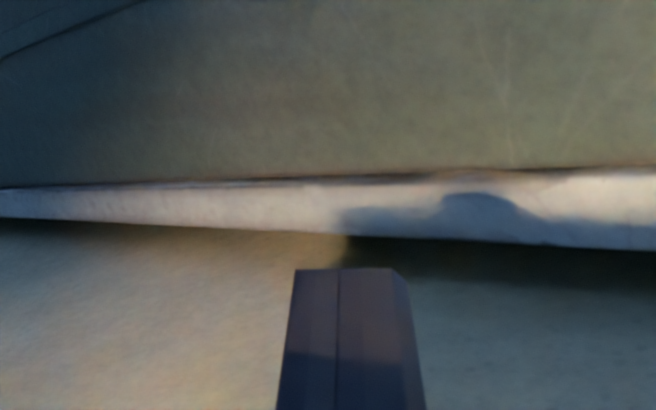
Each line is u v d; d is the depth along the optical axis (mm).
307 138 237
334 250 309
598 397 174
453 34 183
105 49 307
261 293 298
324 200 242
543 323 208
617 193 167
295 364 87
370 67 206
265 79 241
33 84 372
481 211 197
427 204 210
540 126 175
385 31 198
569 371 186
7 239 556
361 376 83
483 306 228
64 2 315
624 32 153
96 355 304
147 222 340
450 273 254
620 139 162
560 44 164
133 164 328
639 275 211
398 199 218
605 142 165
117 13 290
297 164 245
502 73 177
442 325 227
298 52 225
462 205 201
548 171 182
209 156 282
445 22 183
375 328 91
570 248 239
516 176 187
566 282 222
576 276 223
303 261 310
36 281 430
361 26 203
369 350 87
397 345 87
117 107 319
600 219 173
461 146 194
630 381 175
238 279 319
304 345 91
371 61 205
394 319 92
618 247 173
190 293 326
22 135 408
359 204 231
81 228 501
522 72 173
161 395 254
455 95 189
